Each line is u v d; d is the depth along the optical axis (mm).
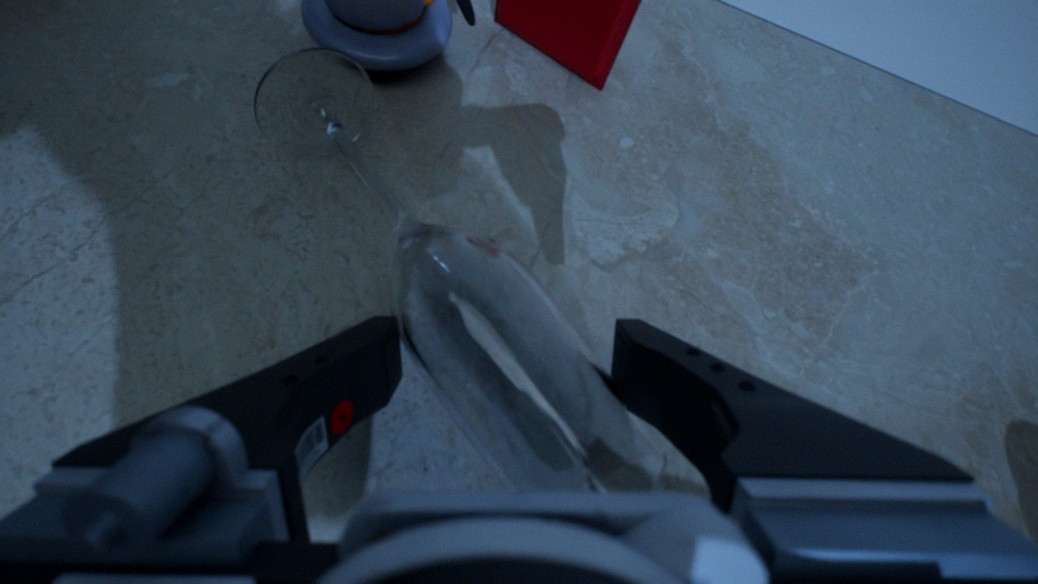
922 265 248
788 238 240
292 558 61
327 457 157
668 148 257
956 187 284
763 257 231
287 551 62
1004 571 58
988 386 218
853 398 202
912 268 245
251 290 179
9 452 143
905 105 317
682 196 241
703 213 238
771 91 298
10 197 180
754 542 63
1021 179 299
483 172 226
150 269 177
